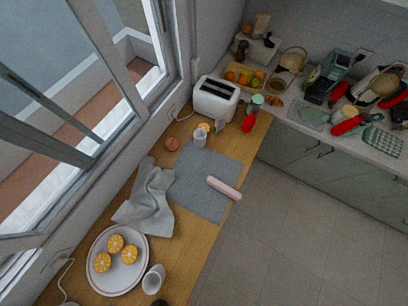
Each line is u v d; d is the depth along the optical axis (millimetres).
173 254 745
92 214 747
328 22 1038
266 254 1521
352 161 1115
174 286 698
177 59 813
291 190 1759
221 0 864
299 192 1752
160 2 584
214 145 966
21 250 516
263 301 1385
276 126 1220
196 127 1013
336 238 1581
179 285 700
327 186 1541
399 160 963
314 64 1276
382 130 1032
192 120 1033
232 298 1390
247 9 1207
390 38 957
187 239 769
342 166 1207
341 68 966
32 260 564
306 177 1604
